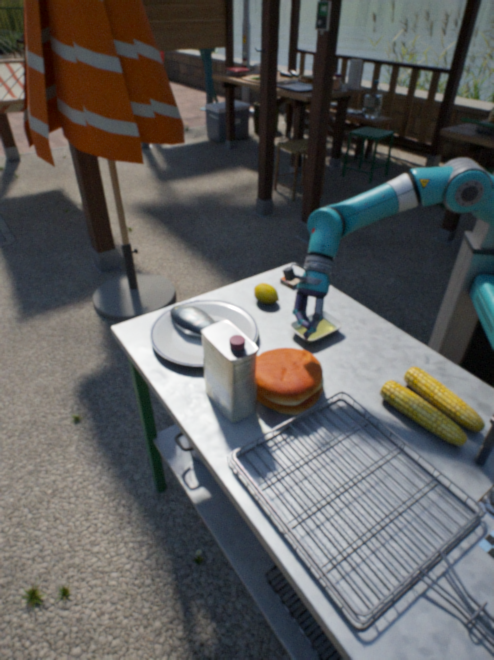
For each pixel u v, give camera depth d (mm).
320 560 693
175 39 5322
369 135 4047
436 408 949
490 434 786
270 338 1140
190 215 3611
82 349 2245
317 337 1099
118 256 3042
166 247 3153
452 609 638
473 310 1239
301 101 3992
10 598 1320
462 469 827
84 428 1837
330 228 893
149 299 2504
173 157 4891
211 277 2821
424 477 813
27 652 1212
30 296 2636
